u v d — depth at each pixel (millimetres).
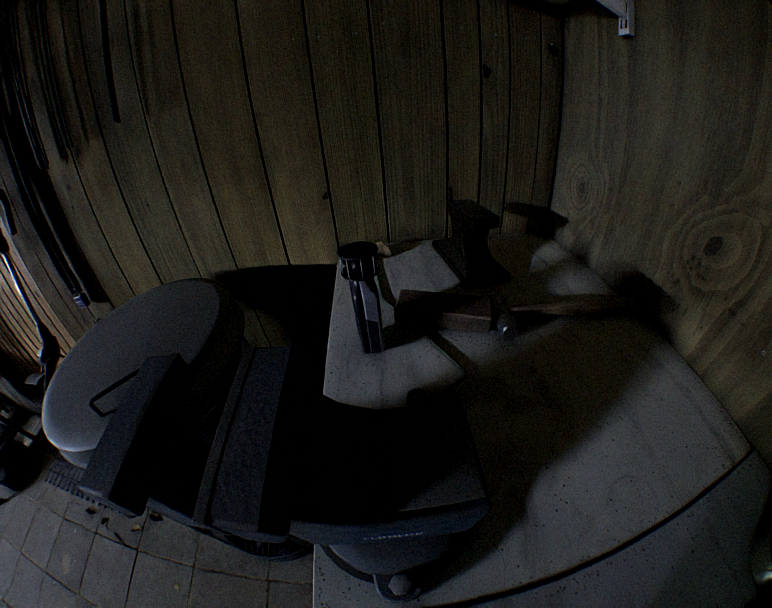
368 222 663
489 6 359
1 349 814
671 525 143
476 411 305
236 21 346
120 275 664
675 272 312
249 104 466
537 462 243
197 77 405
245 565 764
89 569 559
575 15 319
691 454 192
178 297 554
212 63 393
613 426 254
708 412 222
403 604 155
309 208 629
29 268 571
